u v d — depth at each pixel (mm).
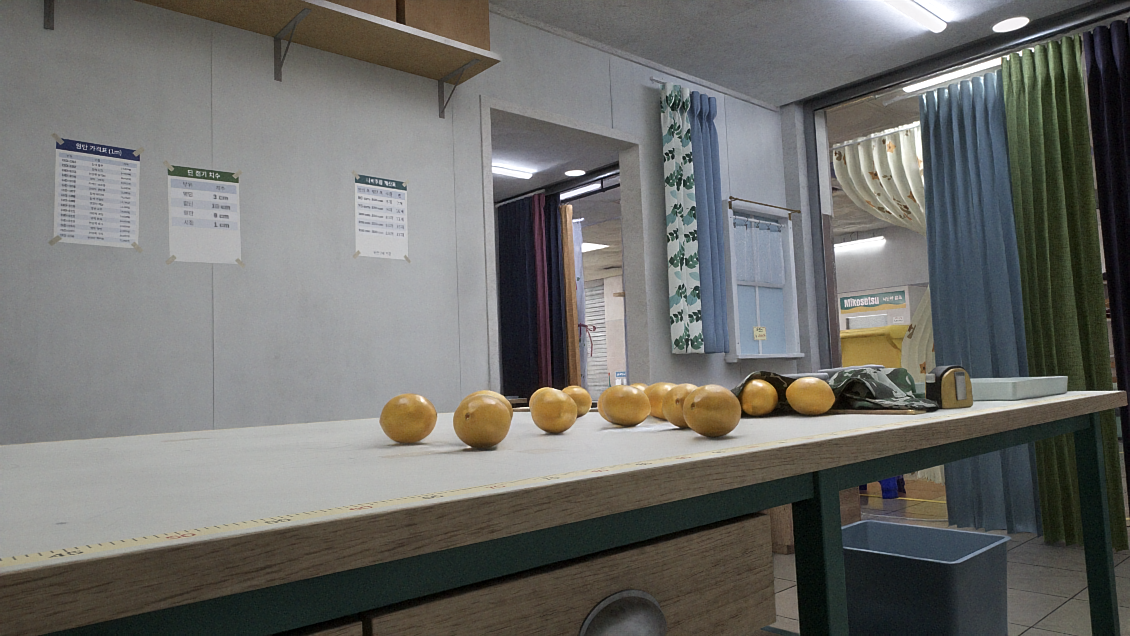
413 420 934
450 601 527
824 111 4902
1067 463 3697
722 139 4259
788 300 4485
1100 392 1529
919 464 1024
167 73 2362
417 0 2659
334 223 2685
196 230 2378
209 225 2405
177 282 2329
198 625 424
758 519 769
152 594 369
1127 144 3508
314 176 2651
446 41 2702
